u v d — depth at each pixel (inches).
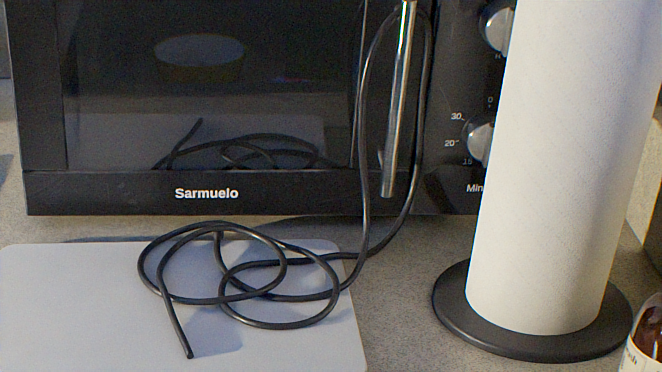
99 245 37.91
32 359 32.54
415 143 36.91
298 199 38.11
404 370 31.80
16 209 41.25
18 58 35.84
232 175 37.77
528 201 30.12
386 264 36.66
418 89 35.26
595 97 27.72
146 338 33.13
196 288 35.31
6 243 39.15
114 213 39.13
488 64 34.54
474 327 32.86
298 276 35.59
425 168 36.95
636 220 37.21
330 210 38.26
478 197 37.44
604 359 31.74
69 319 34.20
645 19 26.47
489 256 32.10
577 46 27.15
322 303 34.21
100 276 36.22
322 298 34.30
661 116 36.01
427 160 36.76
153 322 33.82
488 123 34.88
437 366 31.88
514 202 30.49
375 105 35.73
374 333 33.41
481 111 35.52
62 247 37.93
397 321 33.87
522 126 29.27
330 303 33.64
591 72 27.37
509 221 30.90
